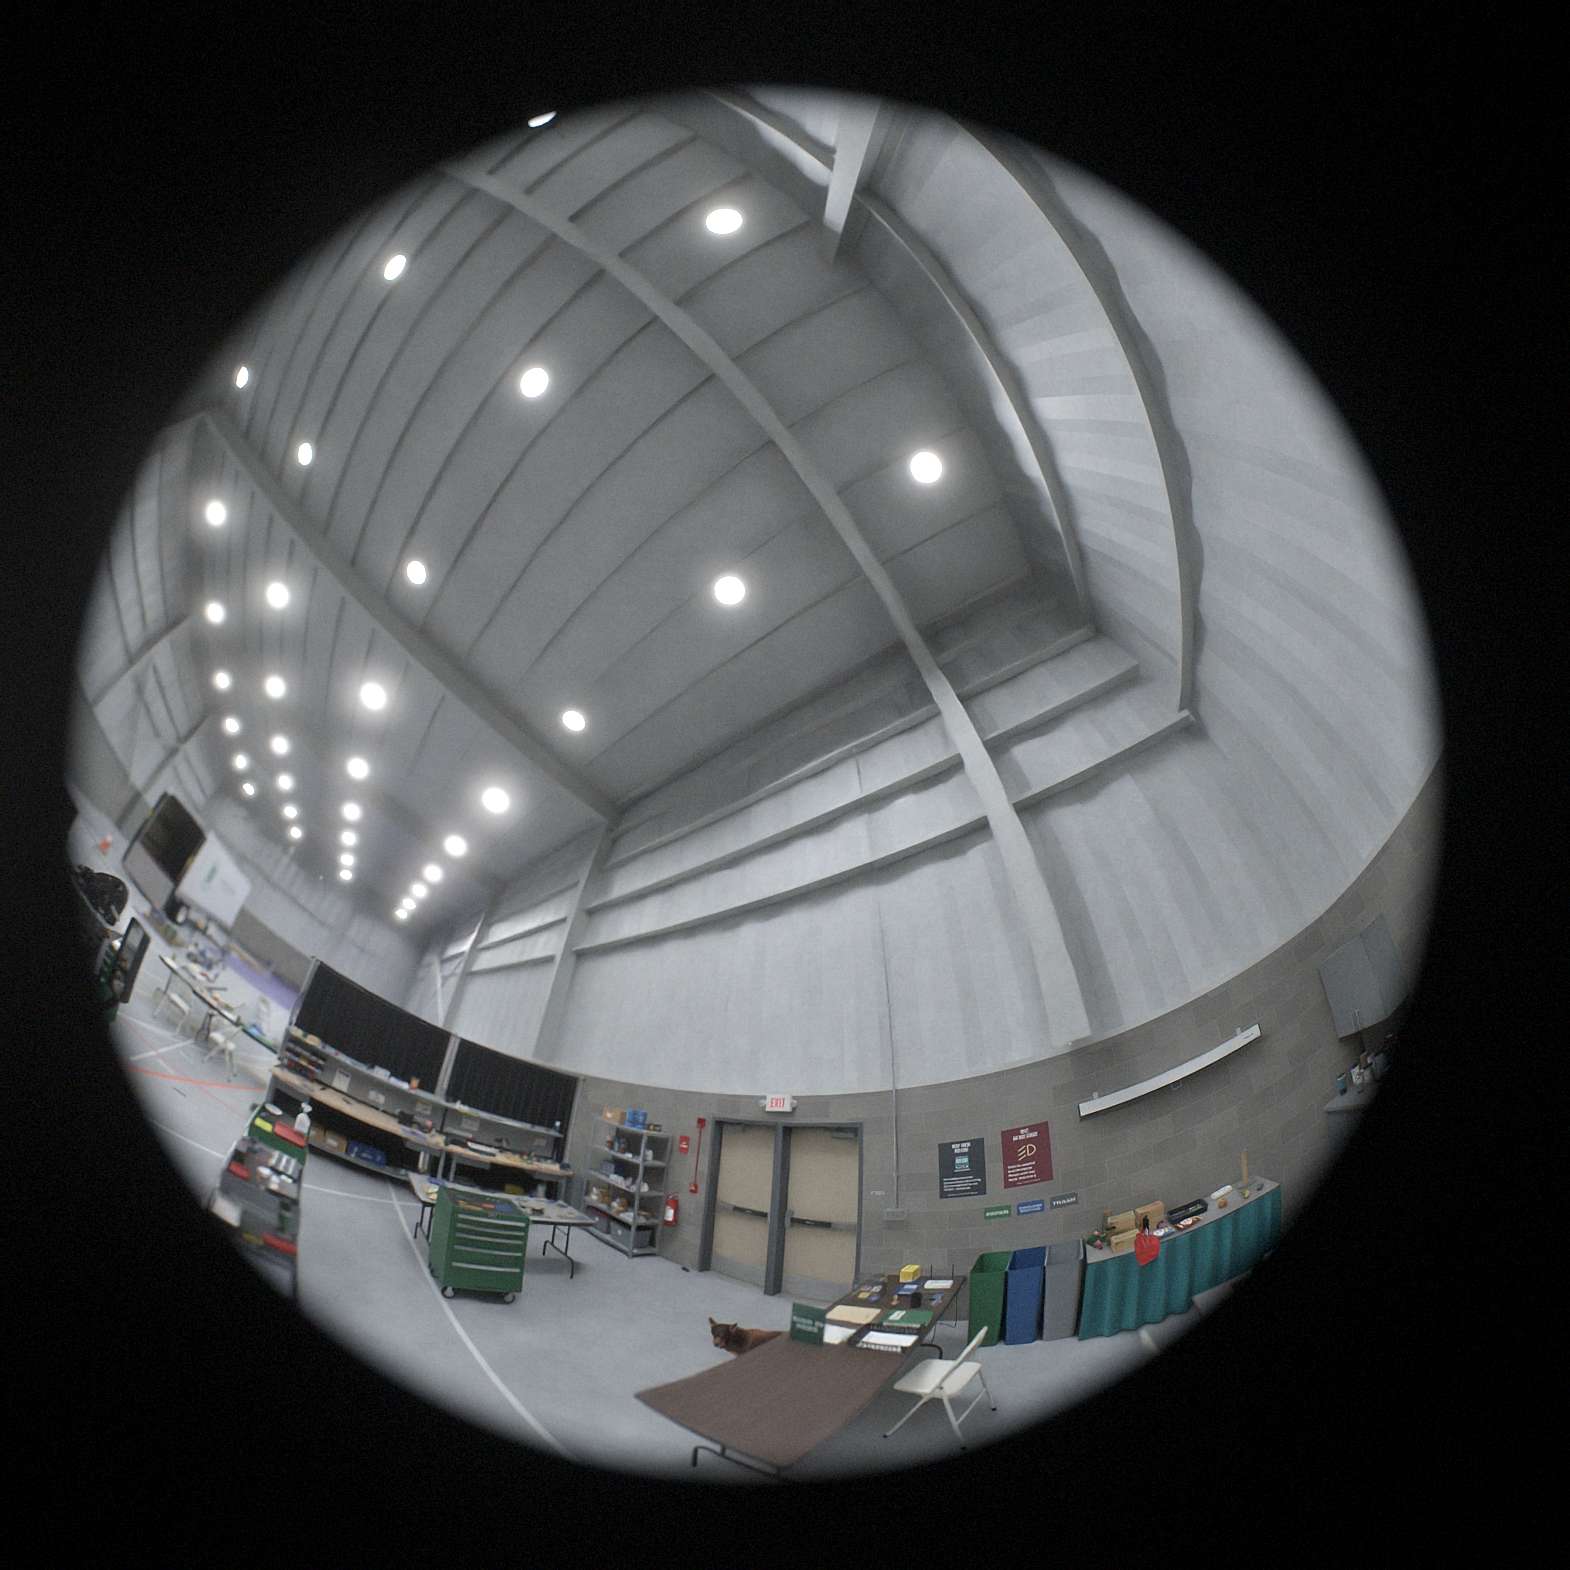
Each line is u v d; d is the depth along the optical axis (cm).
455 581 689.4
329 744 1081.8
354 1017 304.5
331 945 1654.0
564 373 414.2
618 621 775.2
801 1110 349.9
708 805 897.2
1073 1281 72.0
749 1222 286.2
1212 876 219.3
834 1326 90.7
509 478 545.8
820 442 515.5
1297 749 130.1
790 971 496.0
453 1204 136.3
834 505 523.9
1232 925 181.9
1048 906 299.1
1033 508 452.5
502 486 553.5
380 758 1117.3
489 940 1373.4
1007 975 325.8
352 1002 311.5
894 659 785.0
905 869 486.2
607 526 632.6
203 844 449.6
